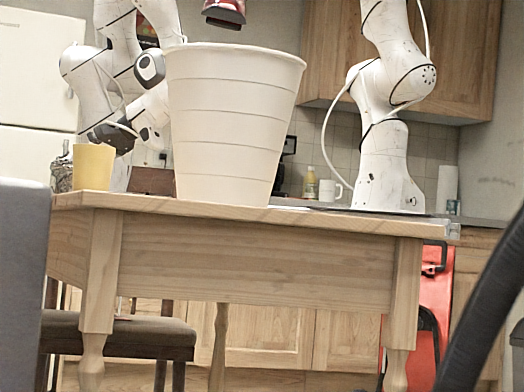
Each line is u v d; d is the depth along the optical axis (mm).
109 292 1517
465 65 5135
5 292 995
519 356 4251
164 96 2357
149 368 4389
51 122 4115
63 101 4131
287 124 1845
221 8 1744
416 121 5394
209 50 1750
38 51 4102
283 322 4525
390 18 2447
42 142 4102
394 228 1644
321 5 4962
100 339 1517
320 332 4581
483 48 5175
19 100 4076
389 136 2458
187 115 1785
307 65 5065
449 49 5107
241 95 1755
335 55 4904
